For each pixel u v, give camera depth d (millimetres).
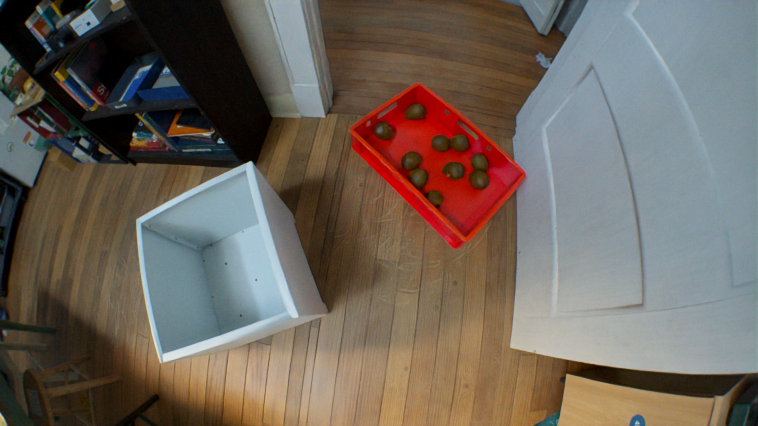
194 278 815
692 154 253
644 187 384
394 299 930
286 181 1072
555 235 731
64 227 999
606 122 519
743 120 129
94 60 577
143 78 667
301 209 1034
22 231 979
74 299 870
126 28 598
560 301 648
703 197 231
